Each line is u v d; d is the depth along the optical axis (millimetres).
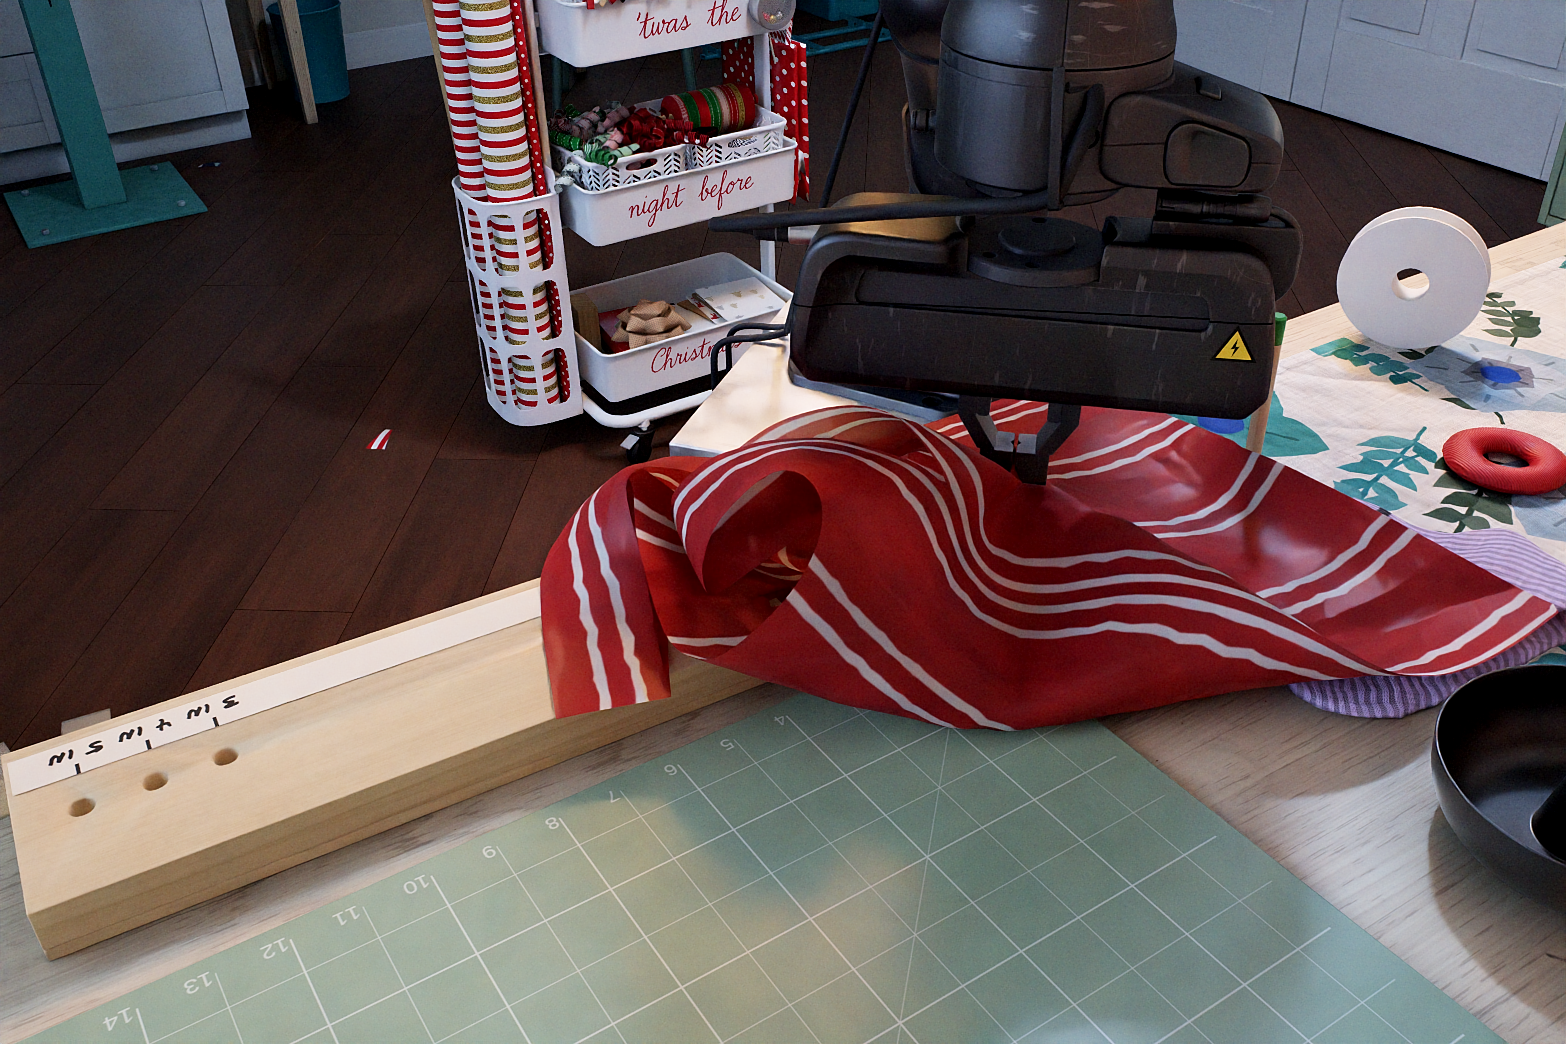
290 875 513
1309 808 529
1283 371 816
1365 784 539
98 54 3704
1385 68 3773
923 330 594
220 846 496
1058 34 498
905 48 979
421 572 2234
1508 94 3506
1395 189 3509
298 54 4049
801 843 516
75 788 519
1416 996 455
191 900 500
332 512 2387
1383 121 3828
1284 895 491
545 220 2320
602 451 2535
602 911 492
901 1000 458
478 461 2516
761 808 532
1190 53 4323
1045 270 557
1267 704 578
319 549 2295
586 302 2570
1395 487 710
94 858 490
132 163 3901
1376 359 826
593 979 468
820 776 545
